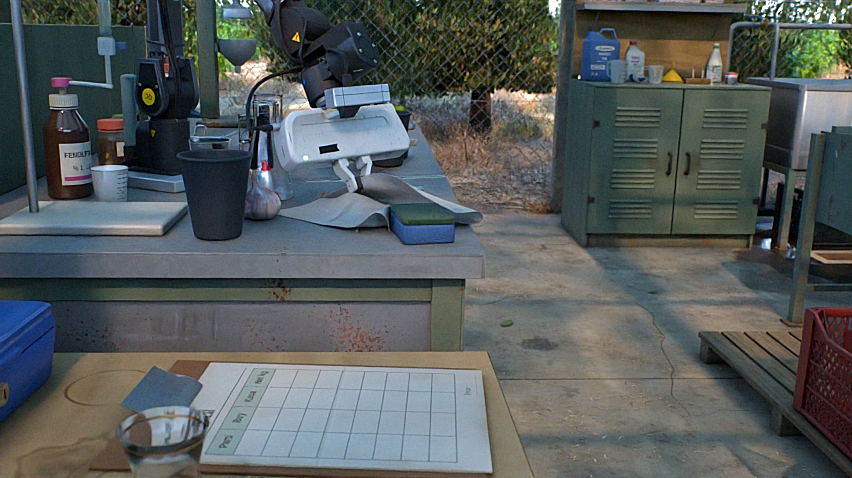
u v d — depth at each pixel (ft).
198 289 3.264
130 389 2.736
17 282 3.217
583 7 15.025
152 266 3.150
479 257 3.215
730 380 9.167
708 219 14.733
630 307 11.576
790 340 9.581
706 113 14.287
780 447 7.681
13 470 2.224
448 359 3.041
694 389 8.913
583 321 10.970
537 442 7.684
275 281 3.274
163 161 4.454
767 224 16.947
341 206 3.819
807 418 7.520
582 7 15.096
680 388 8.932
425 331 3.393
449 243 3.362
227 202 3.274
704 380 9.153
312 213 3.836
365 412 2.562
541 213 17.445
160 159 4.455
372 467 2.240
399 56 23.776
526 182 21.084
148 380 2.621
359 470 2.236
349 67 3.847
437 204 3.589
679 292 12.303
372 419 2.516
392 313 3.367
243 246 3.252
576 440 7.737
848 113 14.360
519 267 13.458
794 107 14.477
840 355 7.684
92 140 5.471
